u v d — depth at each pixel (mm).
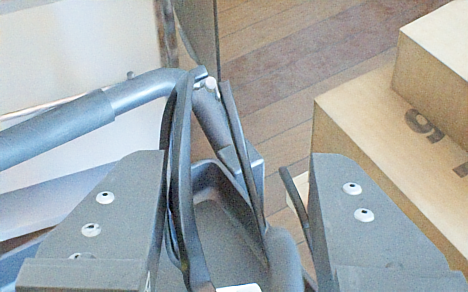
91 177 1453
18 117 1160
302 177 624
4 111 1177
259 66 1780
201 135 1653
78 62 1151
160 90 550
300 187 618
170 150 281
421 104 523
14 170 1279
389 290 198
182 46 1851
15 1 1040
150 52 1179
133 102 545
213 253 525
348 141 527
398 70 529
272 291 110
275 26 1869
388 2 1891
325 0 1917
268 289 503
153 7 1112
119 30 1129
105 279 204
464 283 199
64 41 1114
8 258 500
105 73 1183
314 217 259
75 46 1127
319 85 1722
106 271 207
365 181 255
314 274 1402
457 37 495
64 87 1178
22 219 1402
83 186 1440
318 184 254
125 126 1282
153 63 1197
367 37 1813
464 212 472
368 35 1817
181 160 262
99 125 540
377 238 228
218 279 511
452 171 494
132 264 209
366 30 1830
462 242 458
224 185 540
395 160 504
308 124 1647
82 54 1142
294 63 1776
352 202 244
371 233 230
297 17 1884
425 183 489
